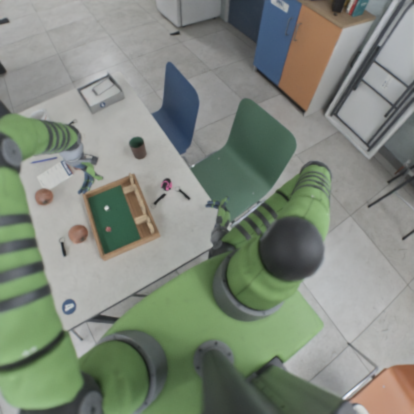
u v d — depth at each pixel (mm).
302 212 493
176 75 1366
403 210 1945
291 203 532
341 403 246
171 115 1602
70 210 1023
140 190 1038
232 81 2519
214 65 2630
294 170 2060
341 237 1818
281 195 788
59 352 317
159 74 2530
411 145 1907
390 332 1527
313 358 1454
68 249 950
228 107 2344
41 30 2924
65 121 1241
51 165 1118
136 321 568
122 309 1541
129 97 1329
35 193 976
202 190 1091
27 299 303
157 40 2826
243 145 1452
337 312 1581
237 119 1387
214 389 196
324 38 1701
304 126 2287
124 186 1075
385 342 1498
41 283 332
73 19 3051
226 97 2405
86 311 855
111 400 367
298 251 419
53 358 307
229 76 2554
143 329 561
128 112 1278
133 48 2740
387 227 1870
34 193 1051
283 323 579
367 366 1434
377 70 1766
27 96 2354
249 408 129
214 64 2638
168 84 1487
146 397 465
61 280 896
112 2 3281
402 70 1621
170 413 486
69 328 825
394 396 1002
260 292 487
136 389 420
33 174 1093
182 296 599
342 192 1990
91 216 984
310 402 290
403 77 1637
